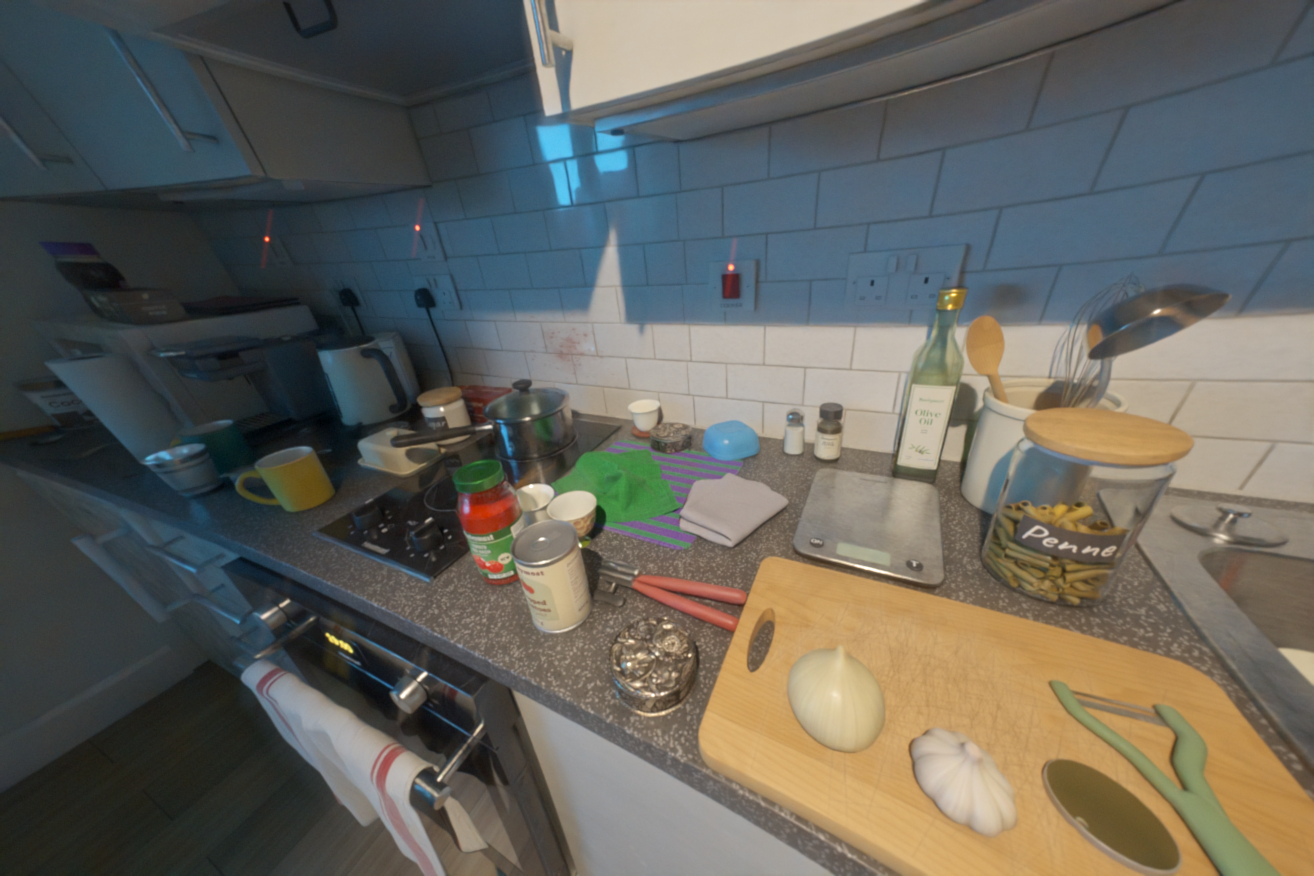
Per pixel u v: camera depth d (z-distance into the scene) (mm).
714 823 448
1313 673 483
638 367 958
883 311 694
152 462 869
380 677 644
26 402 1317
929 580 503
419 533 653
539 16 396
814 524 607
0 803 1390
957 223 610
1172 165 523
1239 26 481
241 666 752
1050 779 333
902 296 666
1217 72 493
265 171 759
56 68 839
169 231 1470
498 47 690
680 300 842
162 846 1213
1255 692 407
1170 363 588
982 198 589
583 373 1039
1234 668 423
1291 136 494
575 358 1029
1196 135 510
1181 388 595
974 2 341
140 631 1540
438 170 969
